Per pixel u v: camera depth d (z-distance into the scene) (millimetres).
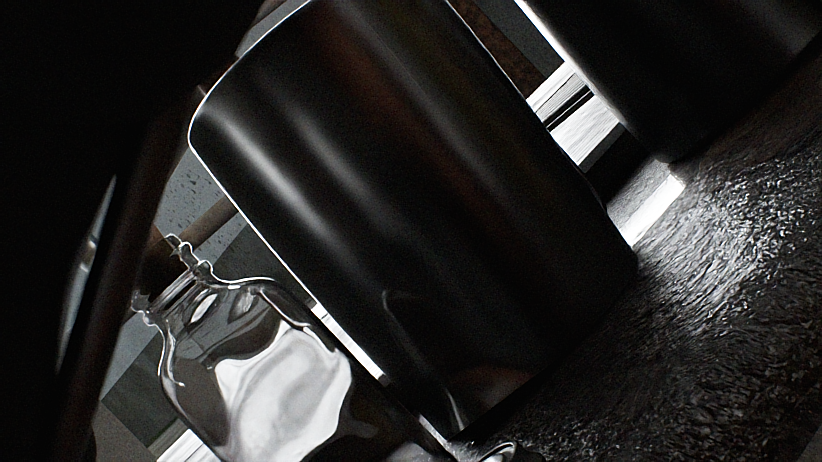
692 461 231
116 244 50
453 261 345
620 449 242
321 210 352
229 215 2178
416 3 363
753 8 430
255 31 3223
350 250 352
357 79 347
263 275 4114
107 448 1776
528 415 322
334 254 355
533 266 346
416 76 351
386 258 348
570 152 626
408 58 352
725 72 432
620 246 366
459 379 343
